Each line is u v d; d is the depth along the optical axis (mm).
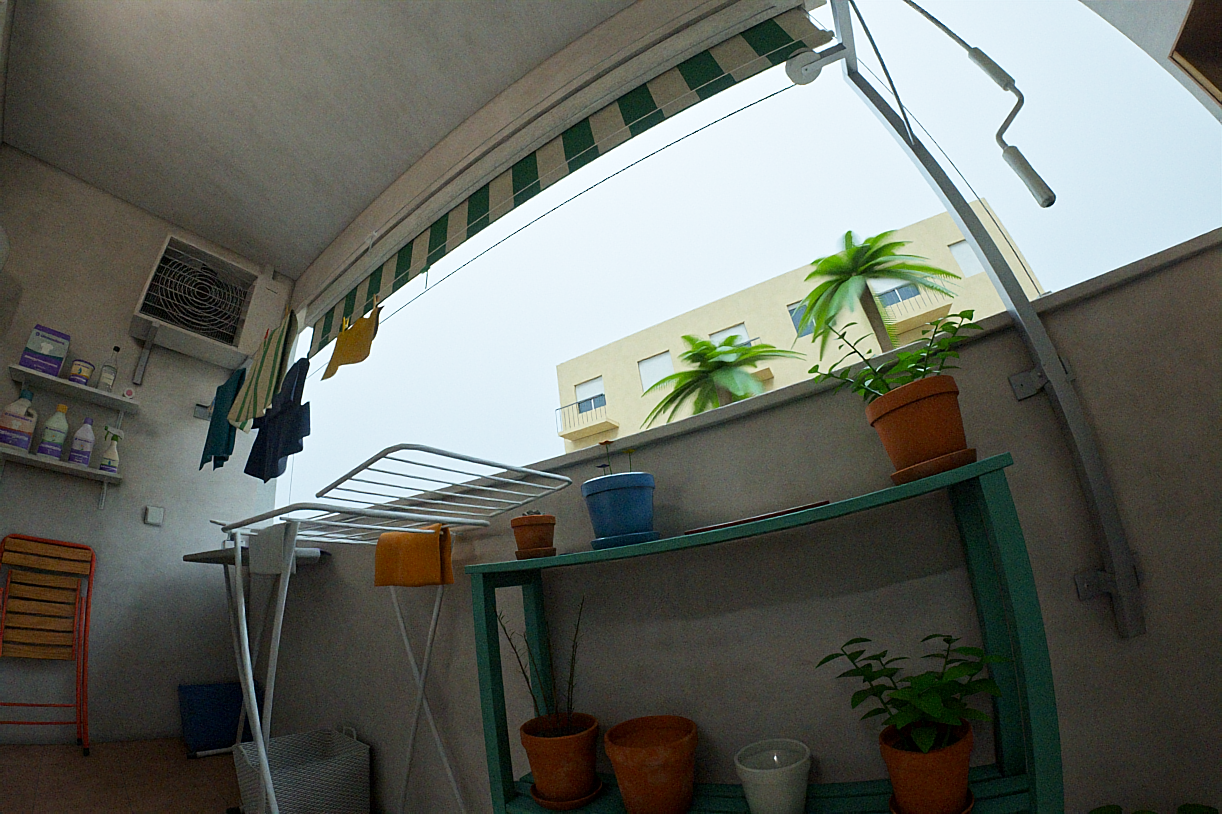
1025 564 323
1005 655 382
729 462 754
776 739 512
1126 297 409
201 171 1721
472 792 821
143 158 1531
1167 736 220
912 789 323
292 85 1480
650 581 769
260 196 1974
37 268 1258
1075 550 395
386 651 1118
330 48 1380
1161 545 313
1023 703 286
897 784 344
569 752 576
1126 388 393
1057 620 383
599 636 789
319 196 2077
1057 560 408
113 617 1244
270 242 2294
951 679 336
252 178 1857
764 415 741
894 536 563
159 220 1870
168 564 1541
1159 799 190
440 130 1865
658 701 685
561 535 907
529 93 1570
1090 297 449
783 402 720
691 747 522
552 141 1476
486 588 736
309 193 2043
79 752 842
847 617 566
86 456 1287
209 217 1998
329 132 1744
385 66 1514
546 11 1407
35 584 997
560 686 798
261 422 1730
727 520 725
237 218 2064
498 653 702
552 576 889
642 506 681
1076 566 388
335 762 905
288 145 1747
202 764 1067
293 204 2082
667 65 1231
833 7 619
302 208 2123
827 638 572
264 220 2131
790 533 658
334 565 1391
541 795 567
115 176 1550
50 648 939
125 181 1600
